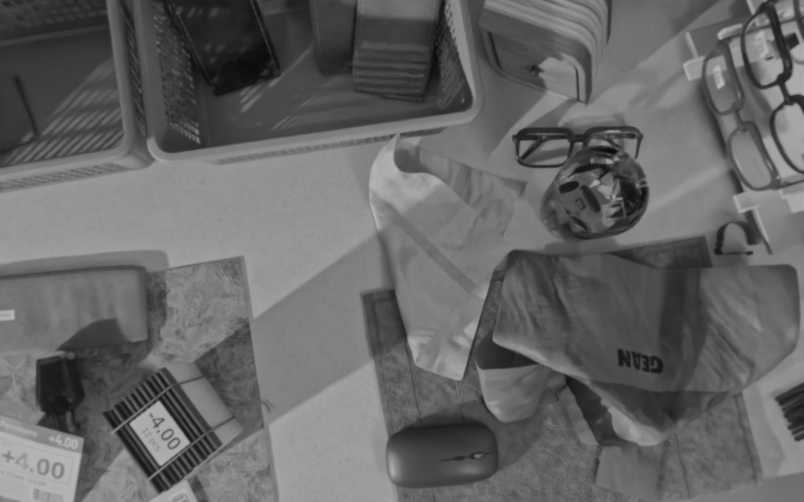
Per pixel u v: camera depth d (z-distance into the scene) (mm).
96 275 576
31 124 594
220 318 582
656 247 598
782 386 589
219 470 565
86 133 599
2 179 491
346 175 603
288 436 572
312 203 599
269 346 581
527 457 571
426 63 582
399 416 572
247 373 576
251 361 578
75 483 549
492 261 592
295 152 588
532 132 590
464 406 575
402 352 579
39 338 568
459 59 538
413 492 564
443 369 577
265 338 582
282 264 591
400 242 585
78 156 489
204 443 487
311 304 587
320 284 590
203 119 602
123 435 493
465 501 564
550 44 534
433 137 610
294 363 580
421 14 557
